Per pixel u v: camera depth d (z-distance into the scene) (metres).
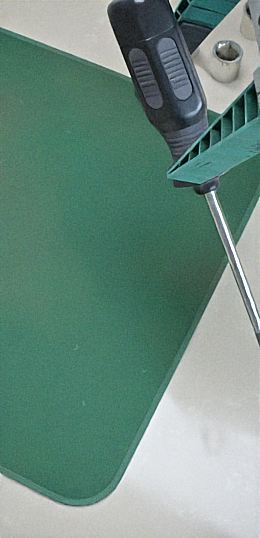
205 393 0.546
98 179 0.598
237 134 0.370
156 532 0.513
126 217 0.587
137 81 0.423
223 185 0.597
